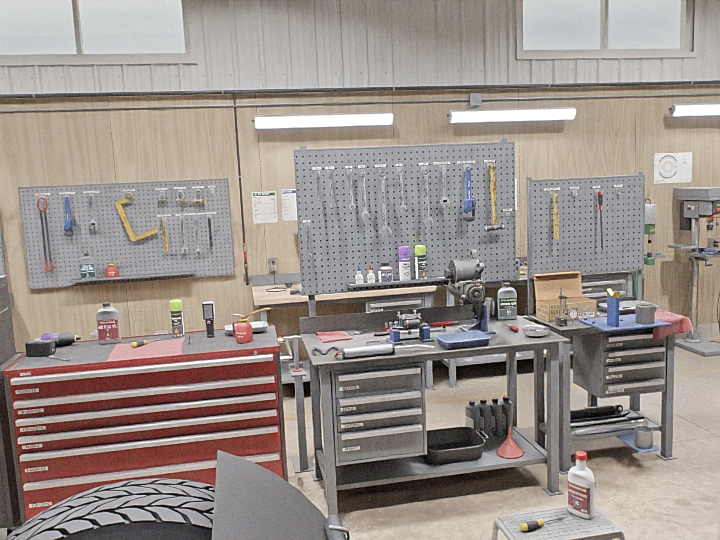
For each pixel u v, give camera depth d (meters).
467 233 4.001
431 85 5.936
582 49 6.211
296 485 3.914
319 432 3.947
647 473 3.864
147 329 5.709
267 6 5.582
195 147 5.596
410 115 5.915
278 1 5.594
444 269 3.783
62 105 5.356
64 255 5.466
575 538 2.335
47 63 5.293
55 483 3.191
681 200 6.544
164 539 1.546
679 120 6.430
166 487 1.696
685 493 3.609
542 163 6.214
